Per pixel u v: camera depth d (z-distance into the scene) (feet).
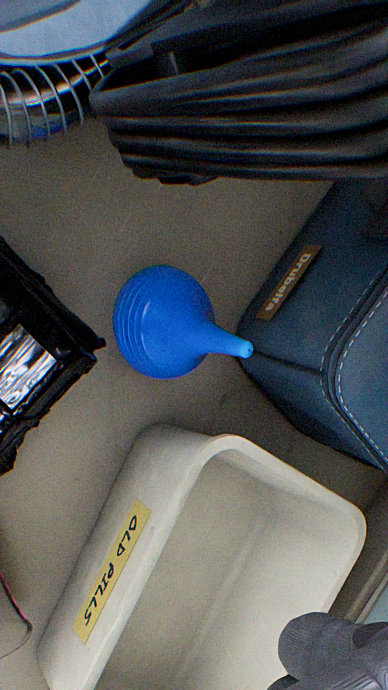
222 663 1.775
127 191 1.313
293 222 1.500
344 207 1.425
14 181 1.216
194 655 1.838
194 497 1.650
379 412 1.333
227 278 1.480
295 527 1.701
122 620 1.351
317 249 1.423
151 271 1.291
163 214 1.362
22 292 0.967
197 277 1.447
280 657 0.493
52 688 1.513
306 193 1.488
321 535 1.645
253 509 1.750
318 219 1.480
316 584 1.630
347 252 1.366
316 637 0.474
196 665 1.833
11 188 1.219
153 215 1.353
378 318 1.251
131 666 1.766
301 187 1.477
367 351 1.263
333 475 1.849
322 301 1.367
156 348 1.291
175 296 1.262
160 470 1.391
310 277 1.419
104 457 1.511
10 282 0.976
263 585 1.734
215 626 1.814
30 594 1.560
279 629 1.677
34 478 1.454
